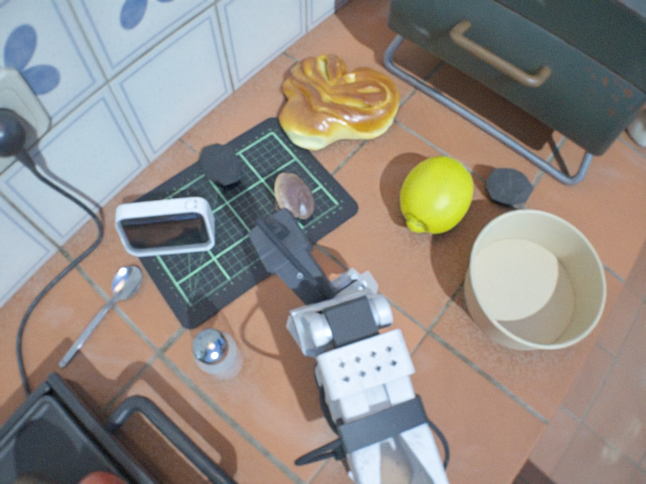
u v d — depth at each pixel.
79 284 0.513
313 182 0.567
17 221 0.450
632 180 0.580
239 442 0.447
